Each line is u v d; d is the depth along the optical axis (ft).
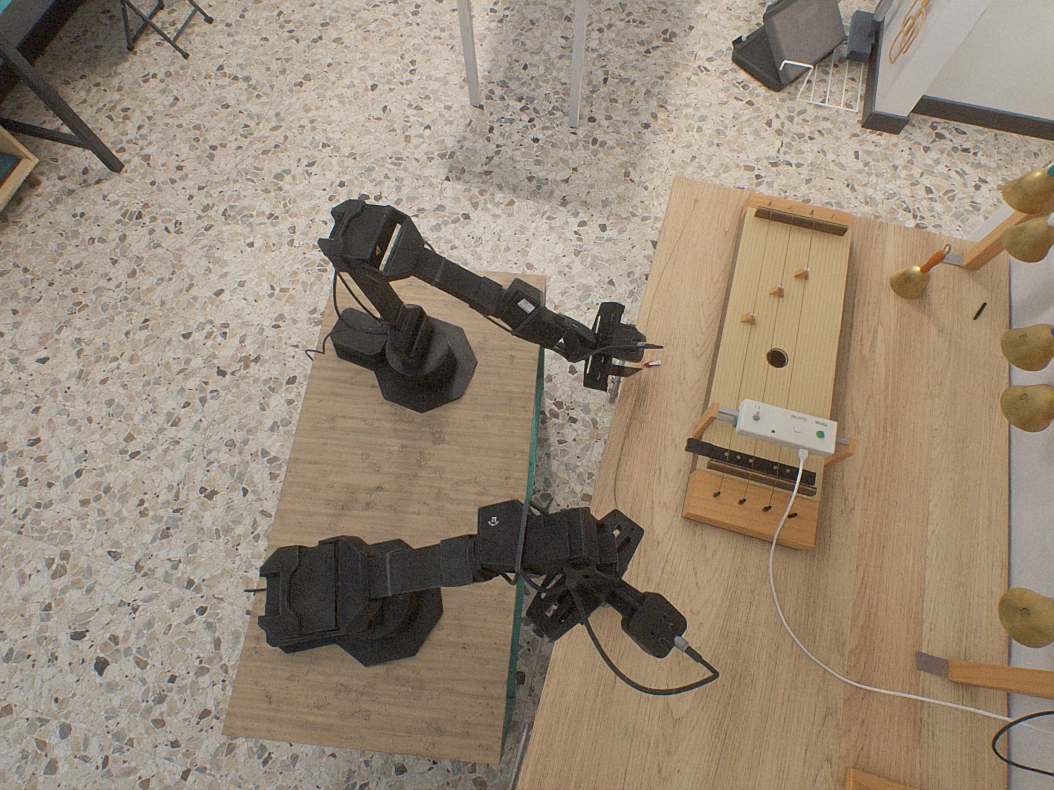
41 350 6.341
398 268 2.562
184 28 7.805
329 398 3.835
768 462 3.051
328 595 2.009
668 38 7.927
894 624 2.969
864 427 3.343
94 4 8.280
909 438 3.317
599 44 7.900
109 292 6.593
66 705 5.107
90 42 8.011
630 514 3.180
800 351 3.316
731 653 2.928
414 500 3.589
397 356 3.436
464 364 3.880
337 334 3.804
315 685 3.229
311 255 6.742
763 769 2.749
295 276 6.643
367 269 2.516
